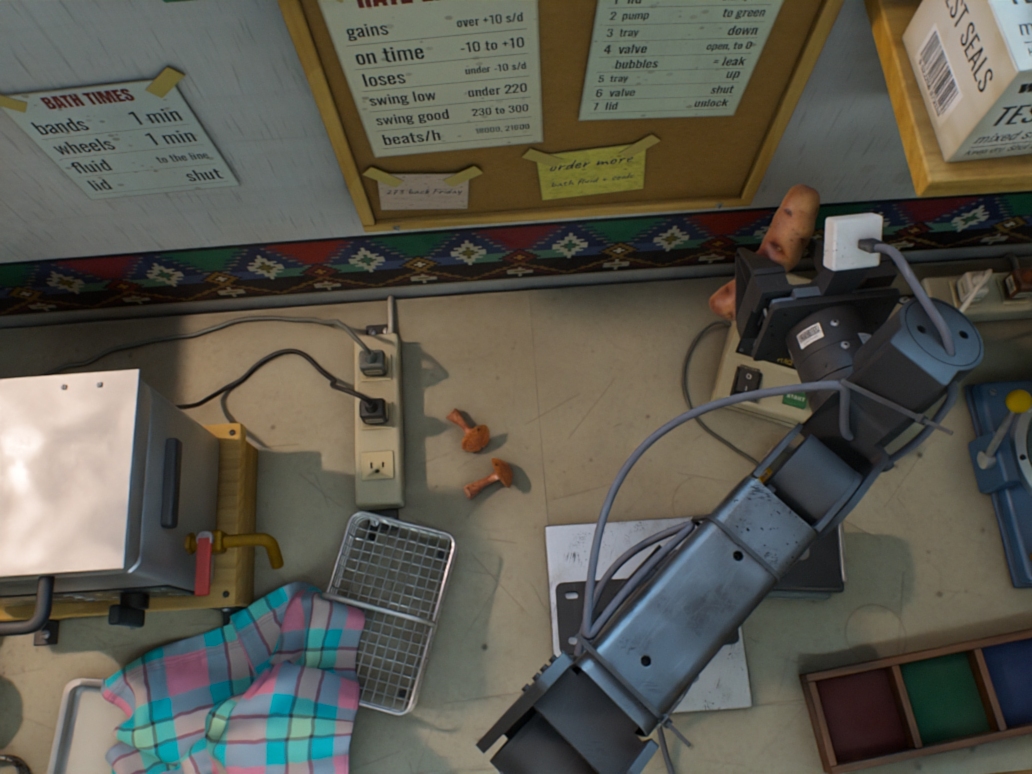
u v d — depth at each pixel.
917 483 0.934
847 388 0.545
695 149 0.756
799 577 0.839
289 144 0.724
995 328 0.993
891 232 0.954
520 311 1.012
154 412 0.706
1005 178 0.513
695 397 0.972
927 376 0.510
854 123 0.750
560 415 0.968
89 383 0.680
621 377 0.982
